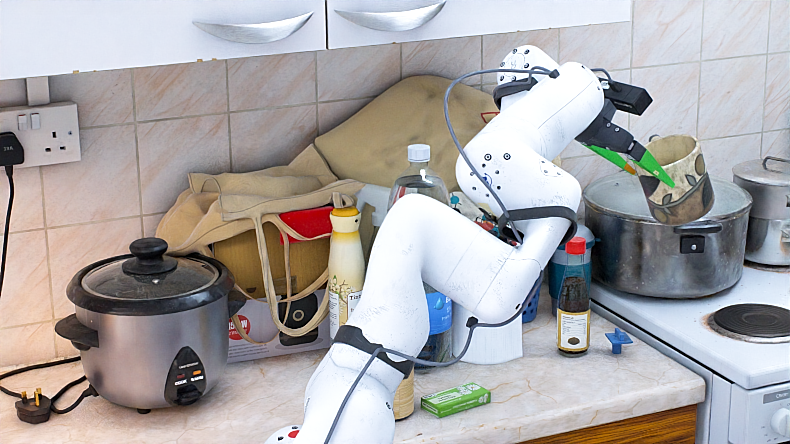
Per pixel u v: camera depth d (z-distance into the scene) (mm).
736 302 2425
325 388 1512
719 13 2675
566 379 2229
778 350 2225
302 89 2372
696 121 2720
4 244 2181
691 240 2362
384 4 2047
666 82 2668
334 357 1562
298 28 1980
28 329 2289
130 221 2311
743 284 2509
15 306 2270
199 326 2070
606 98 2004
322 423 1482
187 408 2144
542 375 2245
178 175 2324
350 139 2357
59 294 2295
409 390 2088
